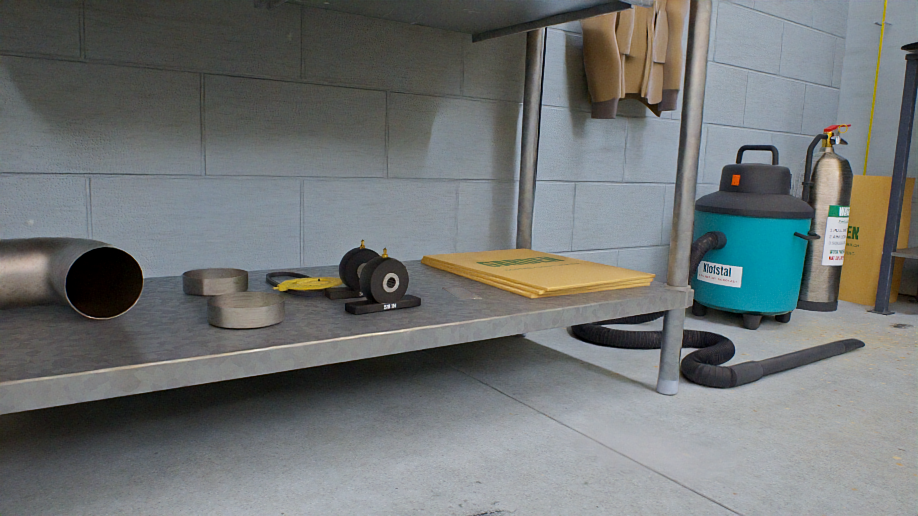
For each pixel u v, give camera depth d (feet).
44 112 3.521
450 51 4.955
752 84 7.293
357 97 4.575
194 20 3.891
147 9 3.737
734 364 4.462
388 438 3.396
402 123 4.811
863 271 7.330
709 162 7.036
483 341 5.298
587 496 2.869
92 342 2.510
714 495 2.910
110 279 3.172
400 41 4.702
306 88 4.354
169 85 3.867
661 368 4.188
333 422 3.572
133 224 3.867
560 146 5.747
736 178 6.030
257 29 4.112
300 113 4.356
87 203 3.709
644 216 6.541
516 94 5.380
